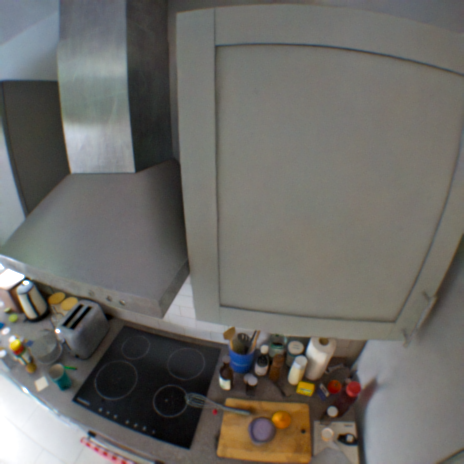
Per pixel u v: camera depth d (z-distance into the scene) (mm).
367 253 437
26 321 1126
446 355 405
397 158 348
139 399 829
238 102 369
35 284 1392
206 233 485
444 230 369
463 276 406
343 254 449
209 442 693
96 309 1070
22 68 714
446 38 230
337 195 402
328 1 469
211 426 753
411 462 368
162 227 527
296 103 350
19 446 971
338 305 507
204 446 677
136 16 434
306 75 327
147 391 868
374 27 259
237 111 376
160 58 580
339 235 434
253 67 338
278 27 294
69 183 589
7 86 455
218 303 566
